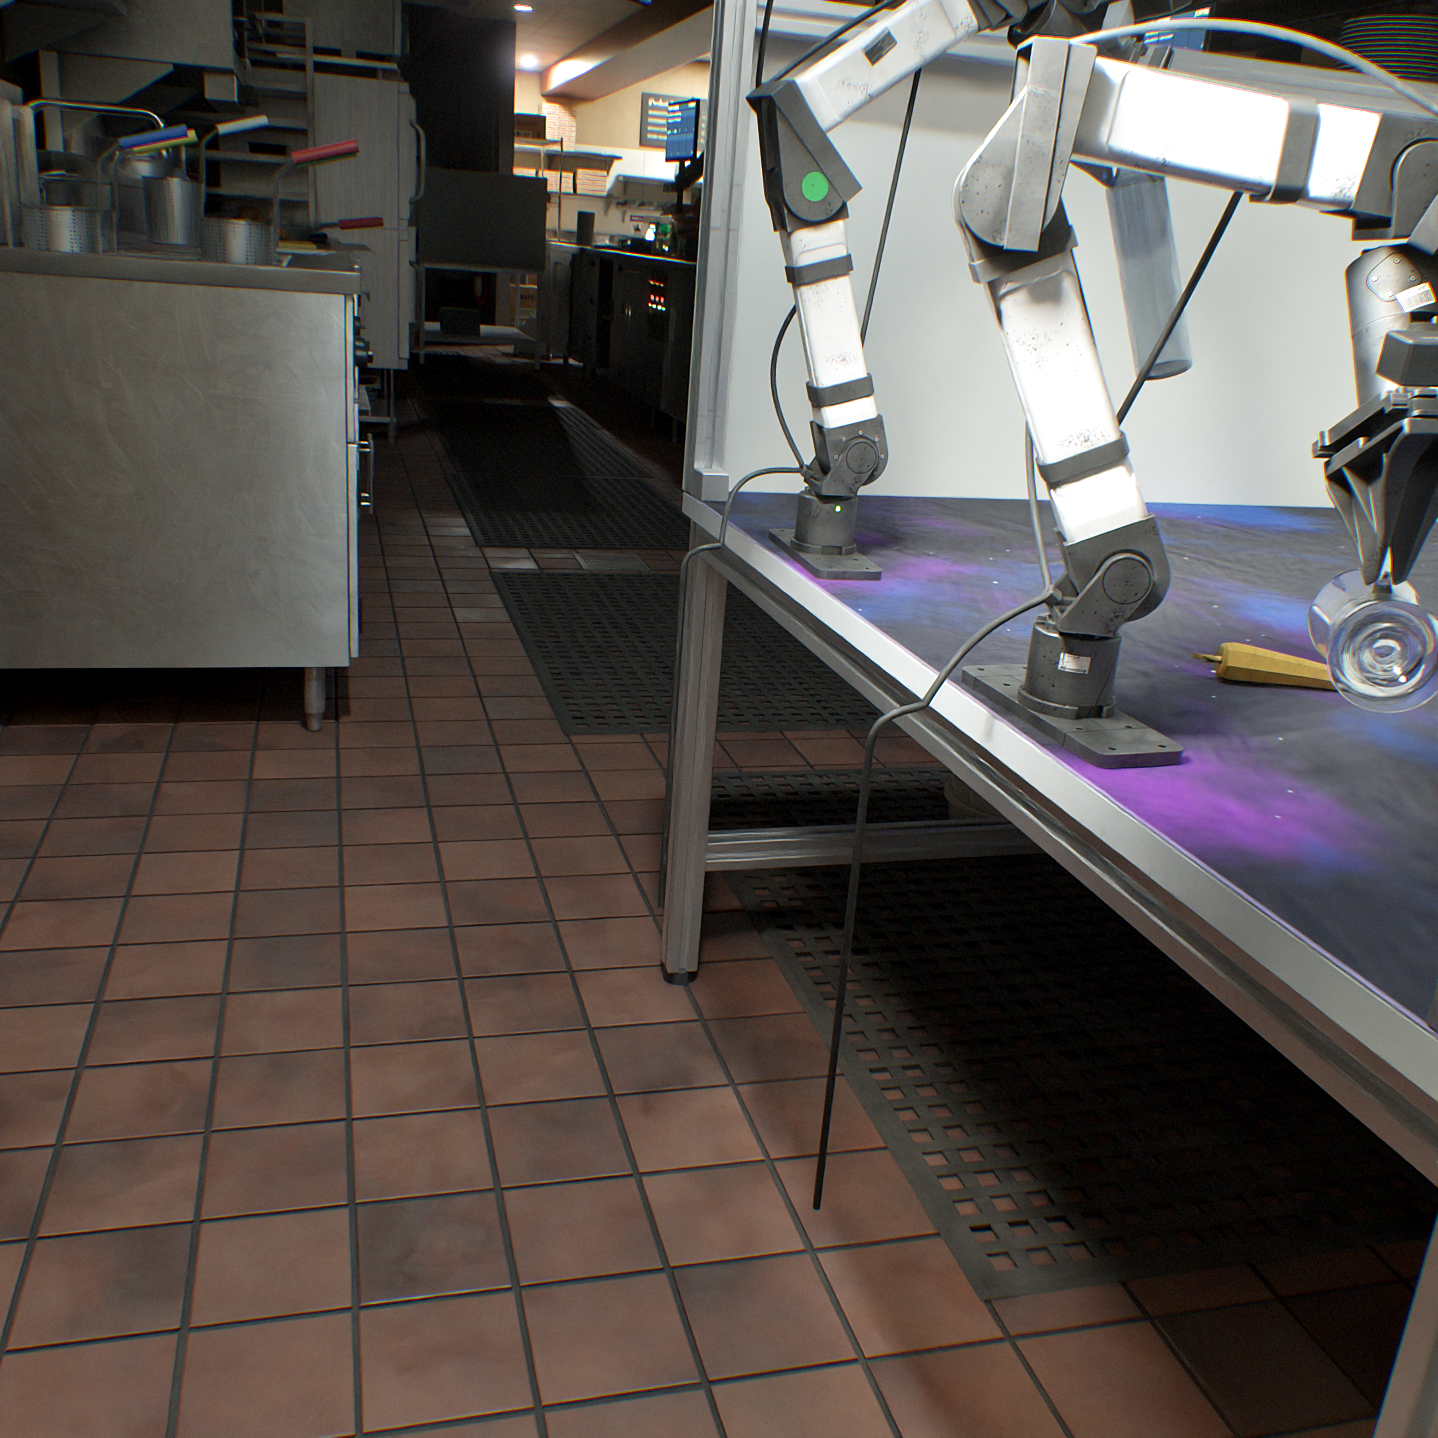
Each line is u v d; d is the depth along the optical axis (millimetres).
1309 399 2060
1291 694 1137
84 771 2606
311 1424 1245
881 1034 1941
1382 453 886
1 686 3012
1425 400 852
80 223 2513
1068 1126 1757
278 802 2539
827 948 2156
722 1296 1434
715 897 2306
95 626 2681
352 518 2753
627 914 2225
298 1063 1768
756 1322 1403
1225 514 1993
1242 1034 2006
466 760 2807
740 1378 1338
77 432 2561
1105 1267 1513
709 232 1700
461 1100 1721
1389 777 959
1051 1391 1347
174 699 3018
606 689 3295
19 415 2526
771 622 3999
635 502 5629
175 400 2586
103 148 3968
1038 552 1020
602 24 11435
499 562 4471
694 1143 1674
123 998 1882
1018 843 2118
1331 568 1666
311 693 2860
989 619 1299
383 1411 1265
